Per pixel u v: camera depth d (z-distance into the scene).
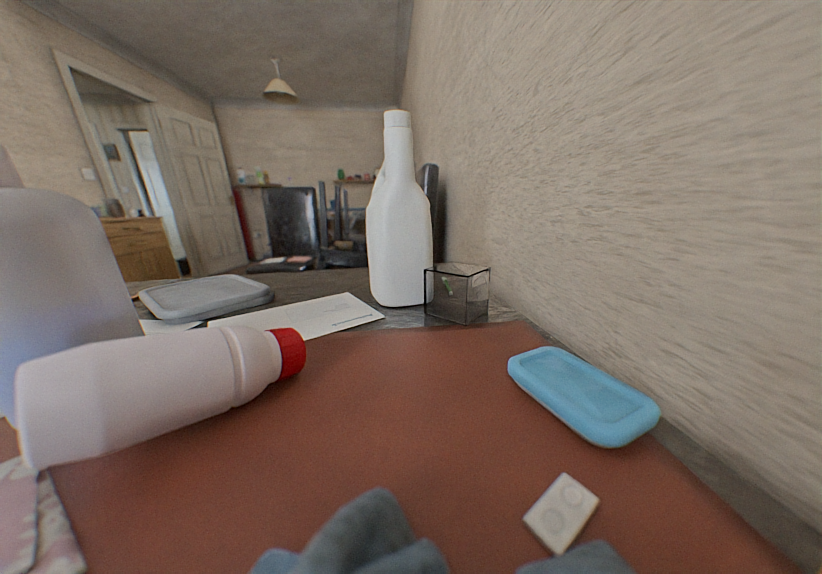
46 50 2.024
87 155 2.260
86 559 0.137
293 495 0.166
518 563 0.133
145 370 0.174
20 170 1.841
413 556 0.116
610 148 0.320
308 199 2.298
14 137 1.821
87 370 0.158
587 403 0.209
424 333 0.369
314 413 0.231
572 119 0.382
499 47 0.601
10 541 0.141
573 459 0.185
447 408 0.234
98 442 0.158
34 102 1.937
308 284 0.611
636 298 0.298
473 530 0.146
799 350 0.179
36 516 0.152
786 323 0.184
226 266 3.882
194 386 0.190
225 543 0.143
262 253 4.687
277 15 2.217
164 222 4.561
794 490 0.185
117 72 2.560
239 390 0.217
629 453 0.189
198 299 0.455
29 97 1.911
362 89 3.671
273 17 2.239
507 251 0.622
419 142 2.096
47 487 0.170
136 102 3.808
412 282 0.452
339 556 0.094
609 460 0.184
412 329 0.381
